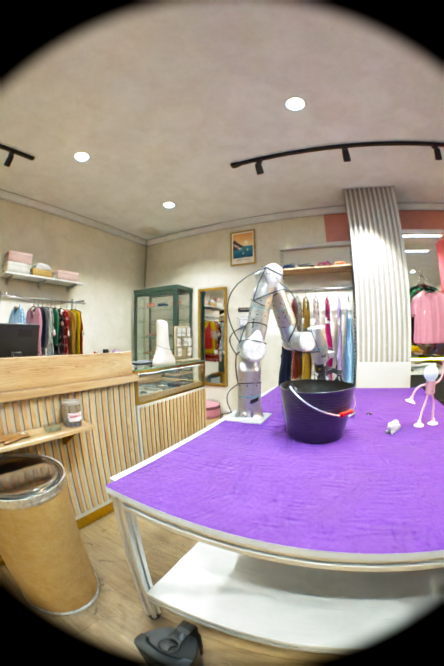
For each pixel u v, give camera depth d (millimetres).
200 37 954
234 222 4066
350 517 517
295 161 2427
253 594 671
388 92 1244
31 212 2698
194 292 4398
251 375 1390
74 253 3434
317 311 3293
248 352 1322
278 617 545
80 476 1265
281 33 910
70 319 2987
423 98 1170
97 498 1349
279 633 470
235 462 893
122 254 4327
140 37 884
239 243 4068
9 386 972
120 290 4317
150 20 760
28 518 574
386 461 781
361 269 2867
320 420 998
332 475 749
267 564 841
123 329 4385
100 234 3856
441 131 1457
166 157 2334
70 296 3414
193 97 1532
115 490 652
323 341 1403
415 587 519
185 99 1547
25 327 1237
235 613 576
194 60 1155
